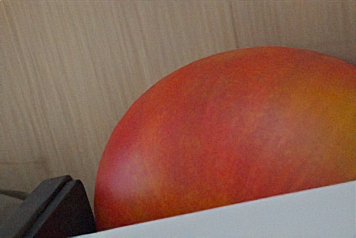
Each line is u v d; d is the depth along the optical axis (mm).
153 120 107
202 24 154
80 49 169
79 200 124
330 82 105
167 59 161
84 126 178
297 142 96
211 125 101
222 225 51
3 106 186
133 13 159
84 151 182
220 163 99
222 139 99
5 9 172
